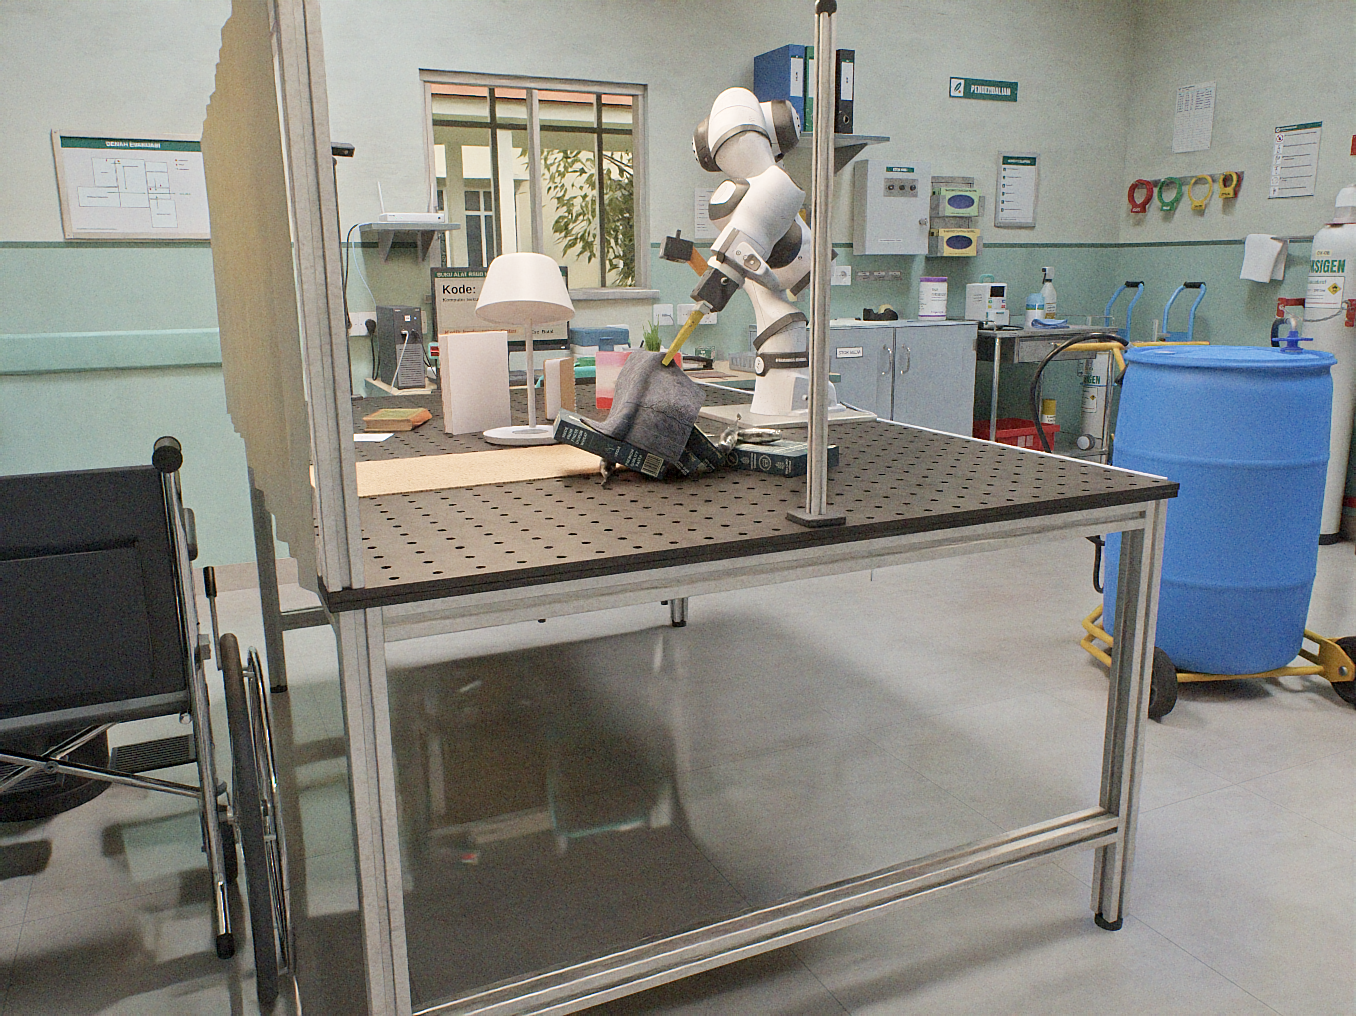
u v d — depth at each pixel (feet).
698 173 14.289
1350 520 14.621
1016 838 5.728
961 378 14.976
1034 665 10.146
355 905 6.408
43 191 11.182
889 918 6.232
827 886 5.274
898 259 15.926
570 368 8.075
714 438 7.123
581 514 4.966
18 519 4.818
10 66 10.852
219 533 12.589
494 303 6.734
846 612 11.751
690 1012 5.460
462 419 7.411
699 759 8.270
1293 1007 5.456
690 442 5.786
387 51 12.343
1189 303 16.607
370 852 4.075
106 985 5.709
